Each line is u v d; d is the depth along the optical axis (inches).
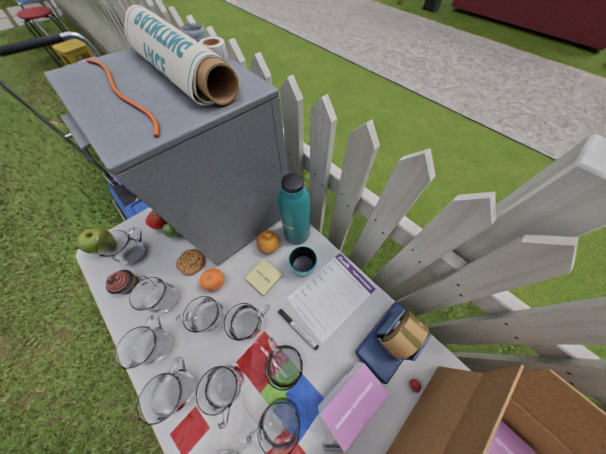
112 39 65.62
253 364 19.79
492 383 12.92
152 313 21.80
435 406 16.41
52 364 42.69
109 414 38.90
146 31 13.90
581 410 11.52
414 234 20.35
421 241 18.87
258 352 20.28
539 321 15.00
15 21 124.89
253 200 20.85
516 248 13.05
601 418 11.00
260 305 22.41
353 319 21.93
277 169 20.36
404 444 16.07
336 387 18.34
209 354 20.12
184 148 12.77
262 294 22.80
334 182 24.60
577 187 11.02
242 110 13.79
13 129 77.05
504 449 15.17
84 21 83.01
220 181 16.37
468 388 15.08
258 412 18.10
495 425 10.30
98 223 58.94
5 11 132.02
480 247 17.38
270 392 18.79
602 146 11.11
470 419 12.49
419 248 19.64
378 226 22.28
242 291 23.09
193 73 11.78
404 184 16.39
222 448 16.95
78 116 12.65
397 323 18.19
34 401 39.79
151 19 13.95
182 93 14.09
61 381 41.31
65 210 60.02
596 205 10.91
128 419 38.82
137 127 12.27
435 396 17.25
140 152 11.29
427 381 19.45
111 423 38.49
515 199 14.19
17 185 64.89
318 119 19.05
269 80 21.43
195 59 11.70
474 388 14.64
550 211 12.48
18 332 45.17
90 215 60.16
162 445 16.99
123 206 53.13
